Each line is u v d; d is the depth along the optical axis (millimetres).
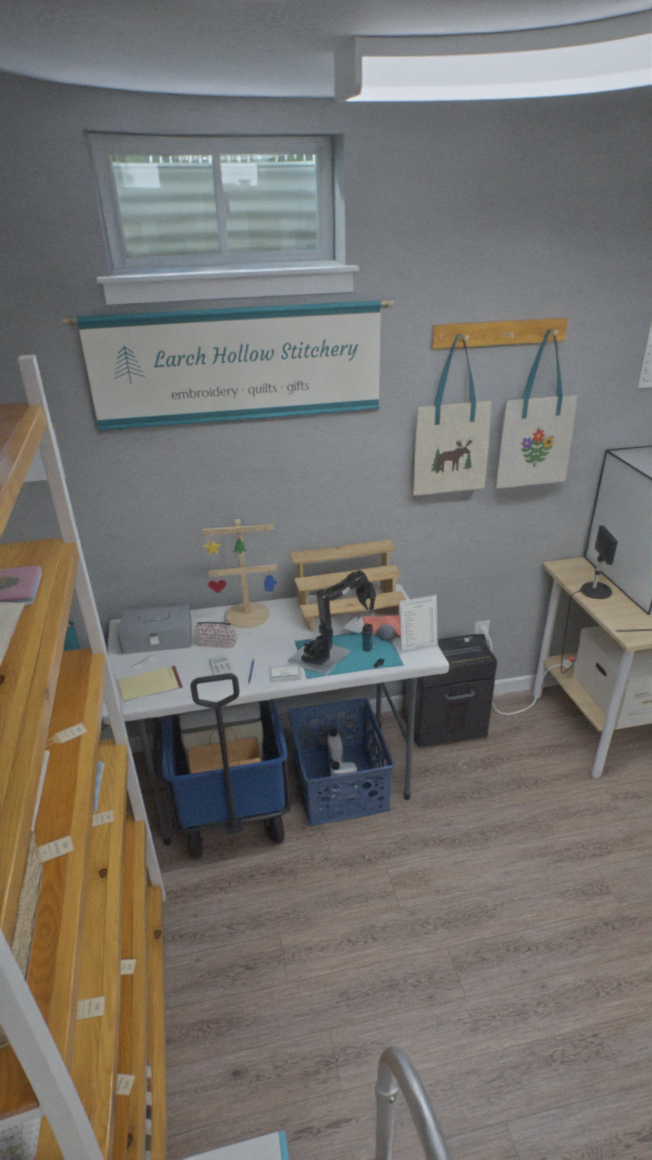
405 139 2173
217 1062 2108
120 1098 1632
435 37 1191
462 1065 2092
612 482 2895
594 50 1258
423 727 3141
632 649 2614
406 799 2966
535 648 3453
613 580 2983
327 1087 2047
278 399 2498
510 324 2539
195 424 2503
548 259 2463
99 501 2576
